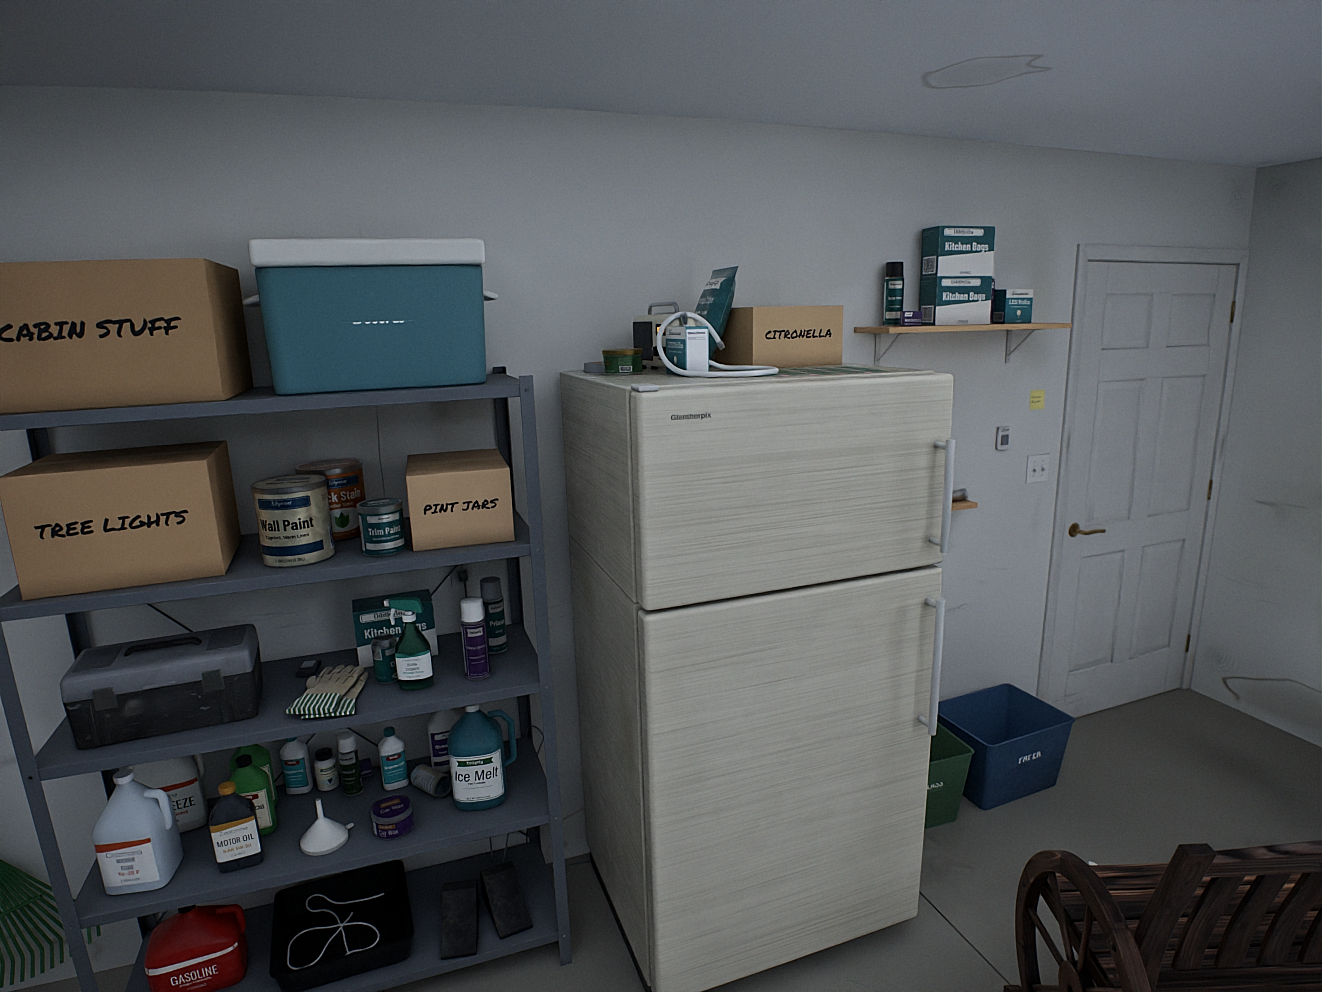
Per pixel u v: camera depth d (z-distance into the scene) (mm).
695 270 2397
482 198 2135
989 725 3203
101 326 1531
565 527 2421
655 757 1795
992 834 2726
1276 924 1484
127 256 1869
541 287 2243
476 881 2265
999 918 2338
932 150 2605
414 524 1868
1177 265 3123
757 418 1705
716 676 1807
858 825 2069
